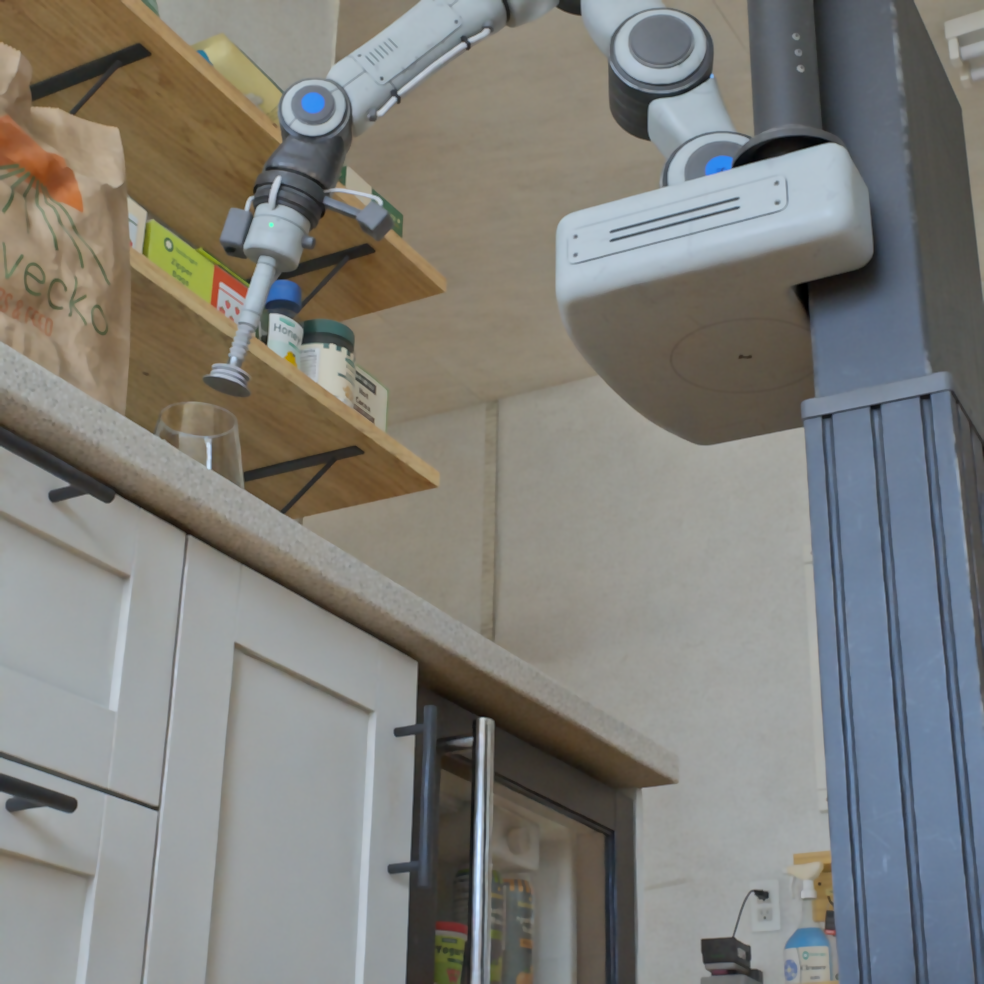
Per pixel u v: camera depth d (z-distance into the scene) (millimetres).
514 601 4552
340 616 1604
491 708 1854
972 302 1472
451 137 3726
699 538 4345
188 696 1372
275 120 2372
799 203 1265
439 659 1710
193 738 1368
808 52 1337
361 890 1544
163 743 1335
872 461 1236
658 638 4296
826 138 1281
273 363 2148
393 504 4880
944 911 1093
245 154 2285
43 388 1242
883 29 1393
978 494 1256
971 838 1108
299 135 1592
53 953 1201
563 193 3911
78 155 1535
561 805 1940
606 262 1327
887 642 1179
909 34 1430
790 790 3975
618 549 4452
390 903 1570
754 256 1282
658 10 1596
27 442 1203
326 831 1517
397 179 3873
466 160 3802
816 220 1254
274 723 1480
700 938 3949
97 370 1457
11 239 1379
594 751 1997
